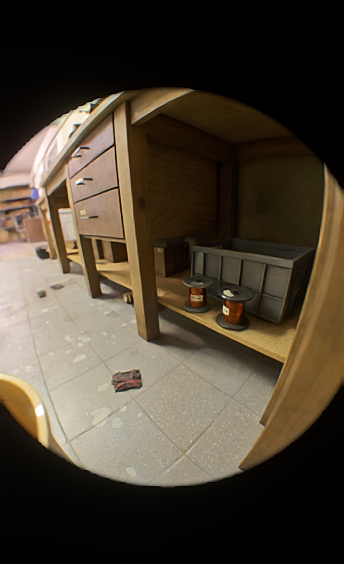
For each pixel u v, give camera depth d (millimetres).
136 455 344
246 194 865
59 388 513
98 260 1402
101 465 316
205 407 450
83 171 699
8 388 246
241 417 414
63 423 407
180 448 357
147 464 325
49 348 690
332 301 131
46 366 598
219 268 603
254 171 797
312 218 683
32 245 4487
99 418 428
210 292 677
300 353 164
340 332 130
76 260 1455
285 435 195
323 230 210
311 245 719
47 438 166
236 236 980
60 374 566
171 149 629
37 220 4894
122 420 424
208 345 681
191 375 554
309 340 153
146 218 555
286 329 477
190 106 451
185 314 604
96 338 750
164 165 629
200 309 593
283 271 448
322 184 605
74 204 890
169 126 528
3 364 590
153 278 642
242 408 437
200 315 574
